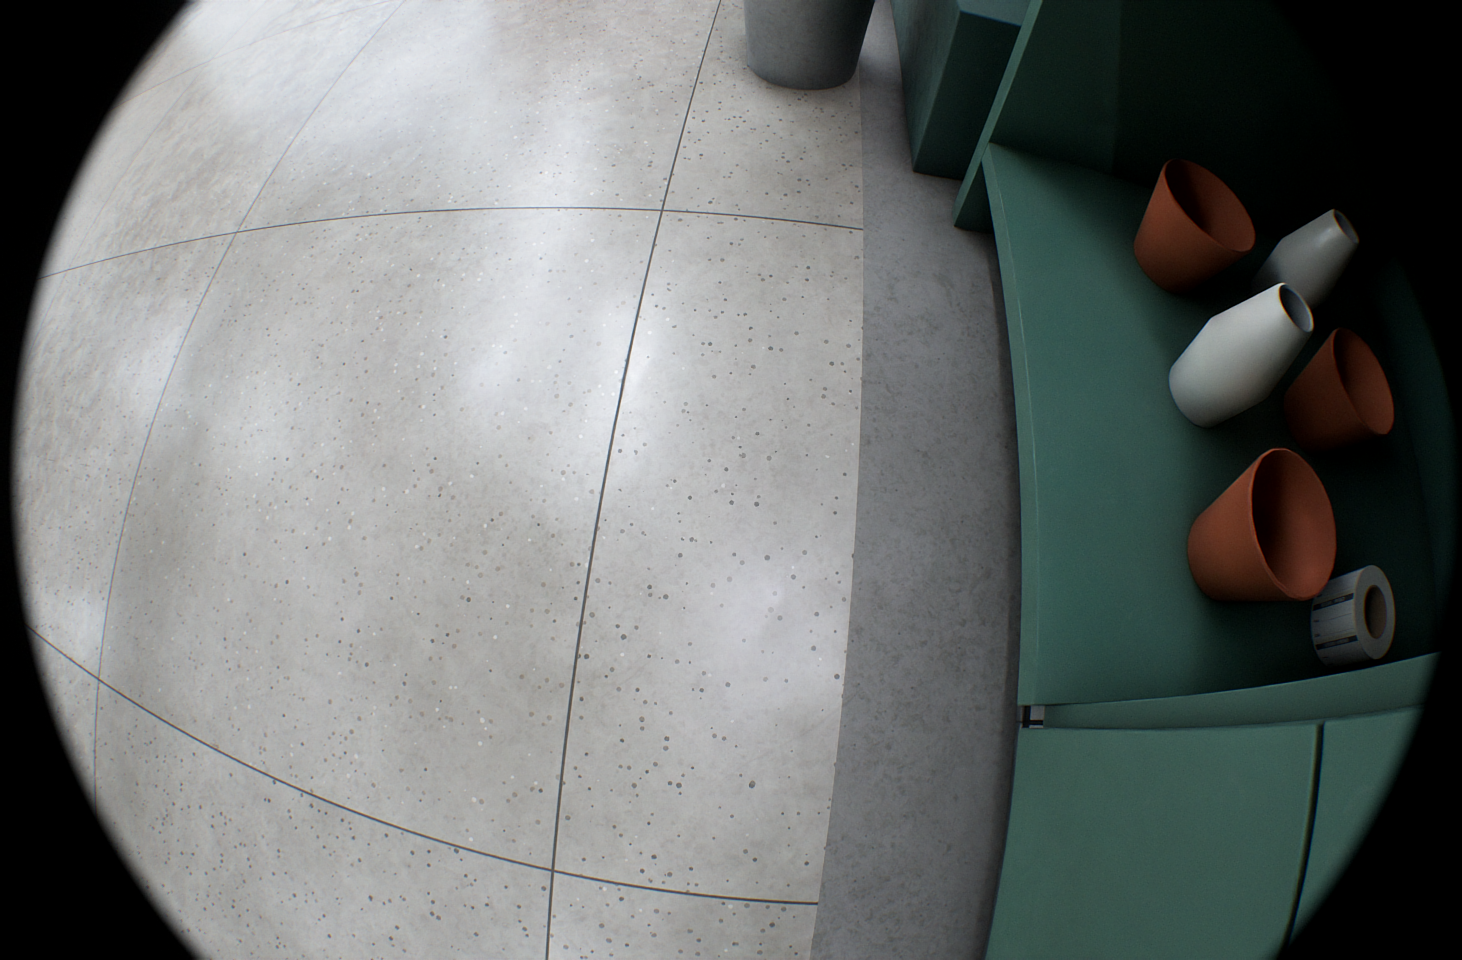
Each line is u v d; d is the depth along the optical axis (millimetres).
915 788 433
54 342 579
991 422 533
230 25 898
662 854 415
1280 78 307
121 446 517
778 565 490
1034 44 379
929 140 585
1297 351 293
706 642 470
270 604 467
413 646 462
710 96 673
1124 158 462
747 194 615
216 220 633
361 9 821
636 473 513
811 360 550
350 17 812
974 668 463
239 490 502
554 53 714
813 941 390
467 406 532
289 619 463
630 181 621
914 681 461
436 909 387
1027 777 321
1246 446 395
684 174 624
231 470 509
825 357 551
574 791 429
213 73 806
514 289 574
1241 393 338
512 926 387
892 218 608
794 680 461
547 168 630
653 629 473
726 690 458
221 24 913
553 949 382
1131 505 378
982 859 411
